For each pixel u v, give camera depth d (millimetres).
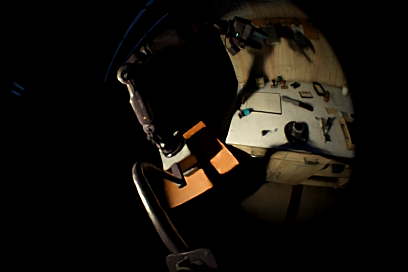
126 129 2190
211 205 1122
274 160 496
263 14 198
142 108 360
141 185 166
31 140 557
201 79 3527
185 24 2562
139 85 314
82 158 1480
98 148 1743
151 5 916
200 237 907
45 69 387
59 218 485
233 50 188
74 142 1350
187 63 4571
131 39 2292
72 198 1120
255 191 925
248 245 554
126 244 994
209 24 179
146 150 2033
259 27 297
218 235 825
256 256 396
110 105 1856
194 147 672
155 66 5245
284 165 469
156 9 1247
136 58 235
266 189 851
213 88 2704
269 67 513
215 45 2972
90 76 1403
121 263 327
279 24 181
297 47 218
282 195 678
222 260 560
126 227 1087
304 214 341
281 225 477
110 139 1573
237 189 1066
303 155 298
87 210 1104
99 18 545
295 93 404
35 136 642
